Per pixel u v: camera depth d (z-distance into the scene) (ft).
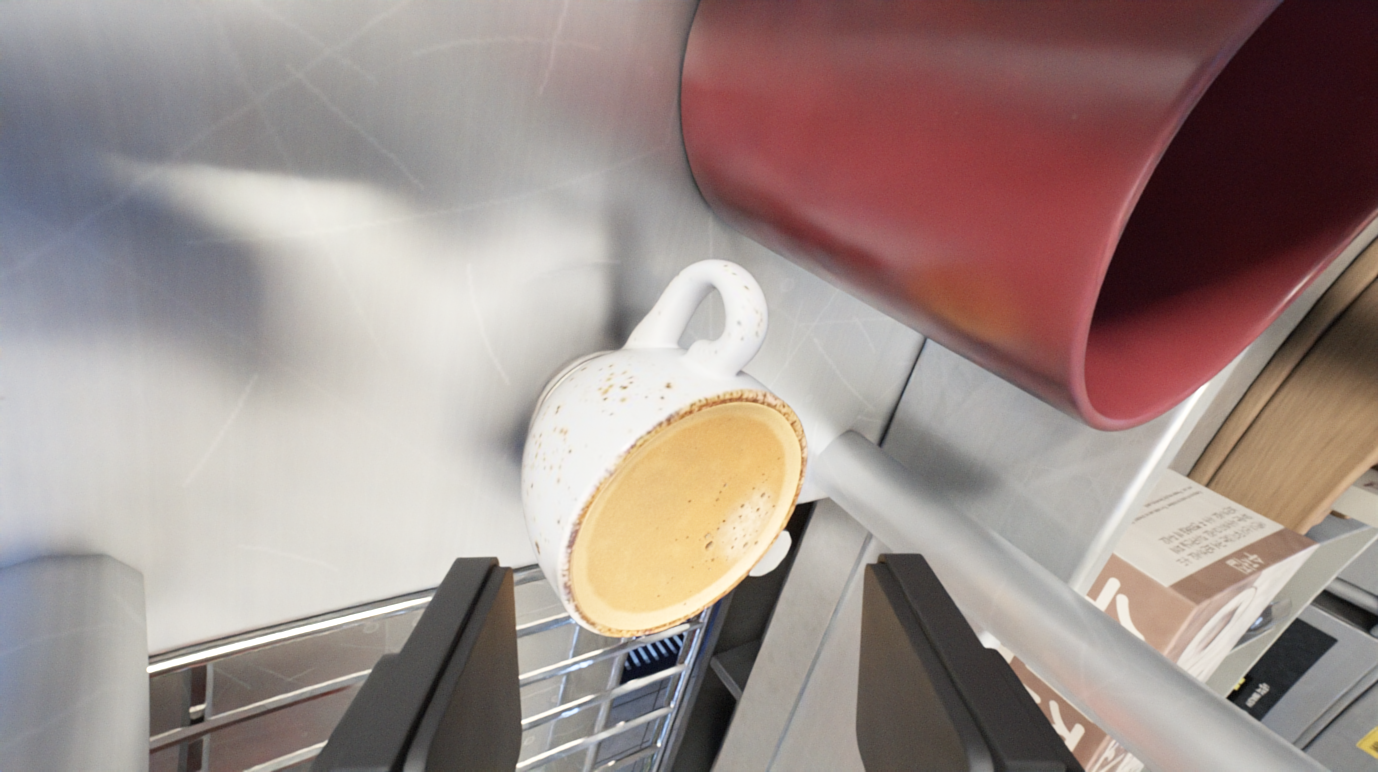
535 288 0.538
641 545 0.520
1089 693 0.636
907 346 0.850
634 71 0.500
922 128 0.366
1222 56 0.279
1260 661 6.192
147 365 0.426
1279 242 0.469
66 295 0.393
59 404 0.415
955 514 0.761
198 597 0.513
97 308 0.401
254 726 1.107
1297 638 6.020
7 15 0.344
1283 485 1.633
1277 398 1.628
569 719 1.488
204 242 0.411
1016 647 0.688
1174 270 0.500
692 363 0.509
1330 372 1.570
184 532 0.485
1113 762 1.195
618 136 0.517
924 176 0.370
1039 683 1.140
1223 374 0.657
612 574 0.517
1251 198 0.480
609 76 0.492
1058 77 0.317
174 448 0.456
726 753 1.318
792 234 0.489
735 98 0.475
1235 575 1.033
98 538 0.460
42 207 0.373
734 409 0.502
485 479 0.600
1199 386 0.455
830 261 0.472
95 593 0.441
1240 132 0.481
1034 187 0.325
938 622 0.279
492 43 0.442
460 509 0.601
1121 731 0.619
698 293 0.523
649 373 0.501
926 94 0.363
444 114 0.446
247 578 0.526
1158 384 0.458
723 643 2.205
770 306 0.688
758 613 2.236
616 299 0.584
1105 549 0.732
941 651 0.262
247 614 0.540
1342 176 0.453
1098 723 0.644
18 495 0.428
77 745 0.371
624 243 0.562
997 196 0.340
